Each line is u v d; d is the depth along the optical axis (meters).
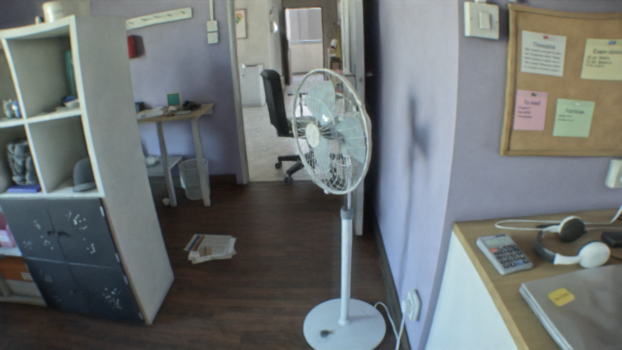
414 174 1.283
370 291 1.755
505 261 0.728
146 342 1.428
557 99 0.781
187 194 2.968
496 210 0.935
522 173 0.886
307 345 1.440
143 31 2.612
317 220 2.477
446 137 0.915
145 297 1.528
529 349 0.499
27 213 1.302
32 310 1.539
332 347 1.394
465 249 0.855
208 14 2.562
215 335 1.500
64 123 1.408
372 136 2.360
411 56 1.217
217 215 2.604
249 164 3.597
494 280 0.695
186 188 3.099
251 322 1.584
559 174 0.881
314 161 3.220
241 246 2.206
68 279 1.444
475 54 0.769
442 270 1.022
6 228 1.439
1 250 1.455
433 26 0.929
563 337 0.480
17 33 1.002
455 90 0.820
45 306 1.579
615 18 0.682
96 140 1.202
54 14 1.041
